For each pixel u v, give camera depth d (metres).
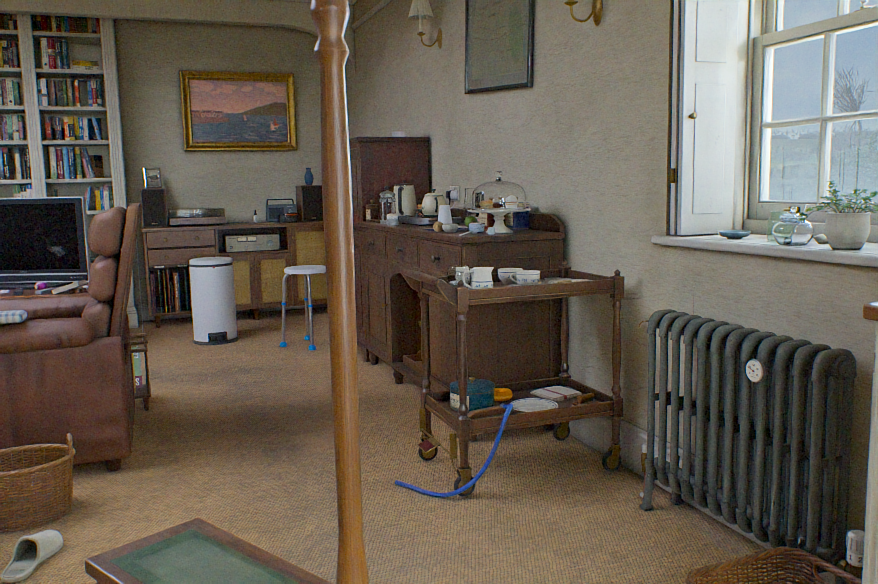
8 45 5.777
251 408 3.907
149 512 2.672
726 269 2.426
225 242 6.400
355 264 5.028
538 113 3.517
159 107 6.470
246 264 6.402
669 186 2.683
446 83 4.558
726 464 2.227
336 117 0.815
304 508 2.677
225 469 3.065
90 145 6.218
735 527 2.438
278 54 6.754
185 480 2.959
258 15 6.155
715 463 2.284
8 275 5.313
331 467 3.062
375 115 6.009
